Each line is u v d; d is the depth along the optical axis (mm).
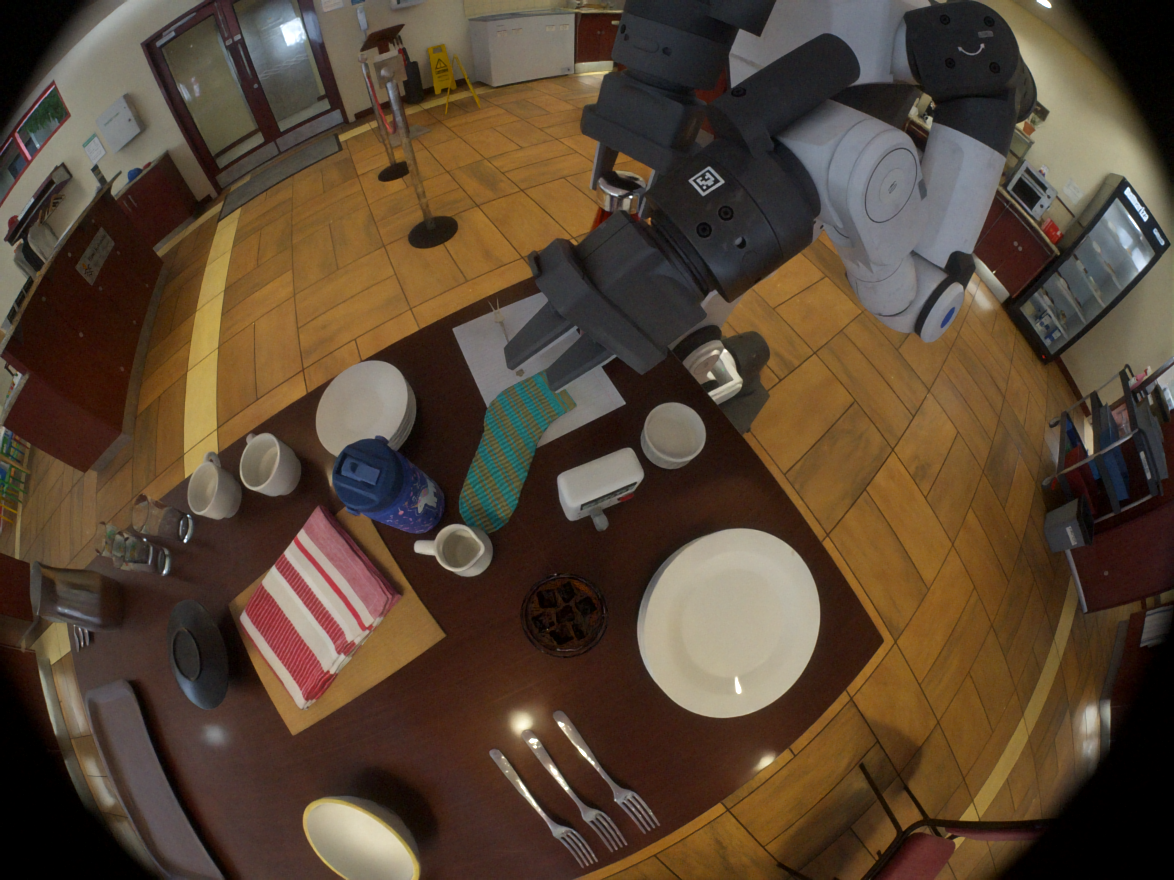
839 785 659
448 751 285
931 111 1795
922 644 892
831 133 131
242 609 329
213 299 1711
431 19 2498
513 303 573
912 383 1483
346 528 400
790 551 350
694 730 303
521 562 398
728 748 287
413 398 464
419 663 335
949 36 101
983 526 1097
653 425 471
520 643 354
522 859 211
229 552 367
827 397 1427
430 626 354
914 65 163
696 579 349
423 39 2669
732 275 182
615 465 353
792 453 1305
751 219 162
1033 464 1232
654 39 171
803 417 1379
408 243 1835
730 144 159
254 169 2732
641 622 333
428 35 2655
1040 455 1258
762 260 177
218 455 435
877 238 161
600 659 348
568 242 211
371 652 331
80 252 804
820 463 1285
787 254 179
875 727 759
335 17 1906
